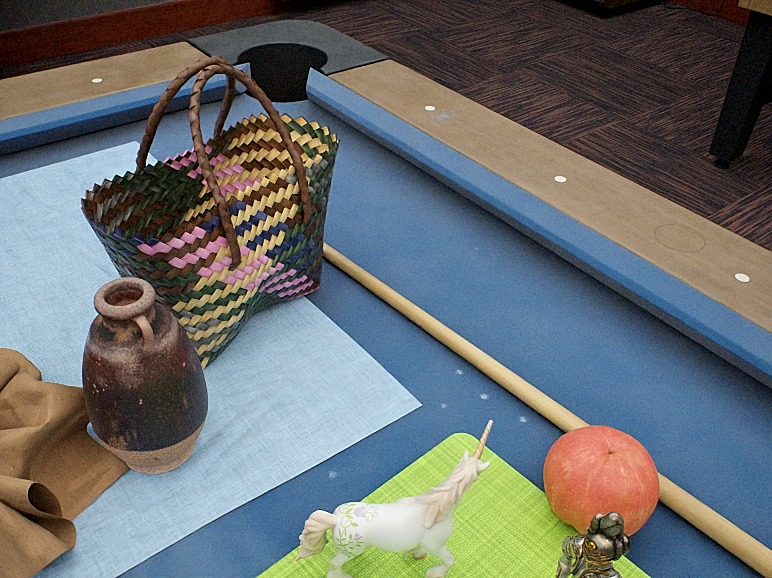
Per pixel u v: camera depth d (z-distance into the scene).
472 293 0.799
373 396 0.672
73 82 1.095
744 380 0.707
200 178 0.720
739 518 0.584
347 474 0.605
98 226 0.628
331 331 0.740
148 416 0.534
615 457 0.533
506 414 0.662
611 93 3.148
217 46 1.223
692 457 0.631
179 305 0.631
